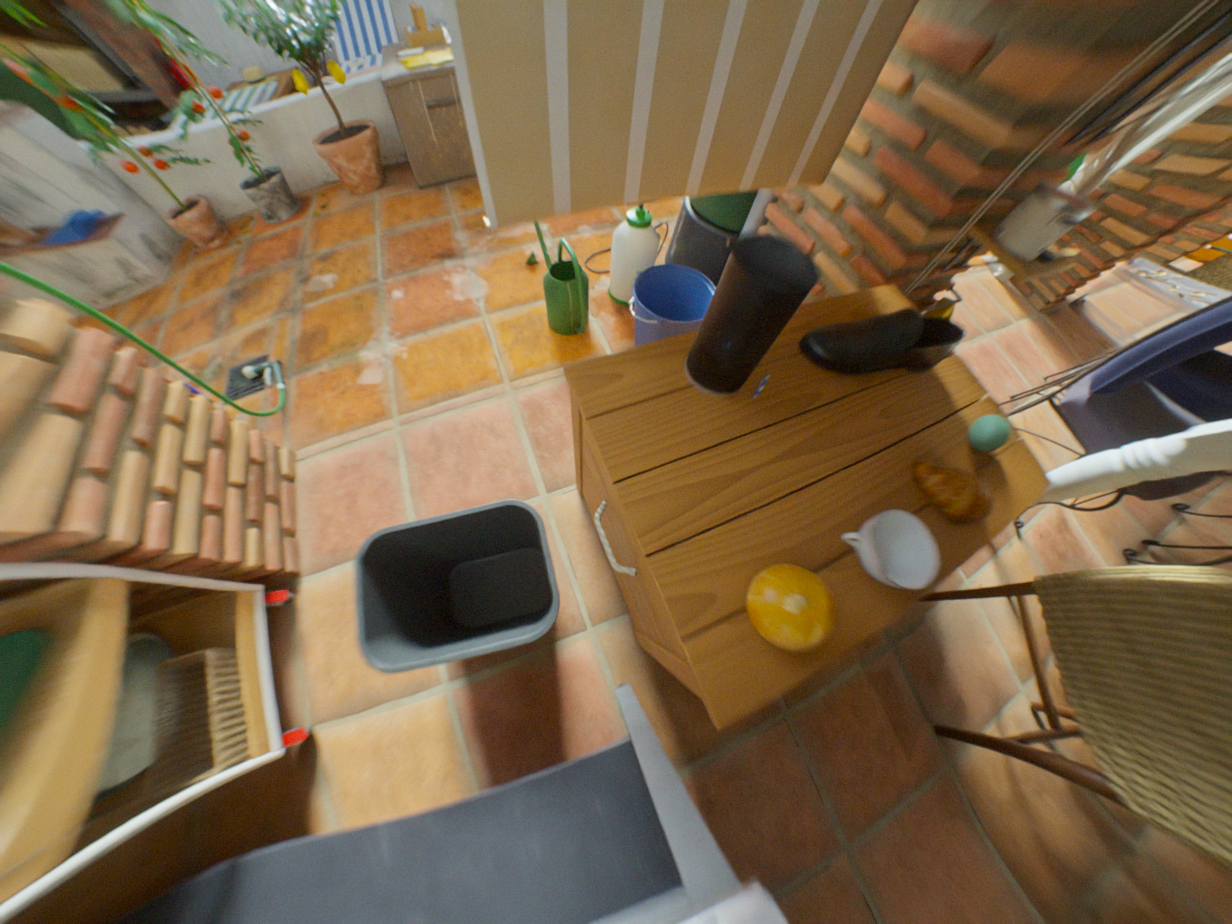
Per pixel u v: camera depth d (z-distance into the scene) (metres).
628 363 0.520
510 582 0.930
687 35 0.358
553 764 0.756
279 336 1.281
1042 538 1.032
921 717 0.800
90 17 1.648
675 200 1.772
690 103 0.445
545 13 0.300
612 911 0.472
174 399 0.636
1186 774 0.397
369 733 0.756
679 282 1.182
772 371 0.527
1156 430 0.714
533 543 0.918
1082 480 0.700
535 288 1.422
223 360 1.226
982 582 0.964
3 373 0.358
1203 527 1.073
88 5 1.625
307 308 1.351
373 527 0.980
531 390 1.203
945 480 0.419
